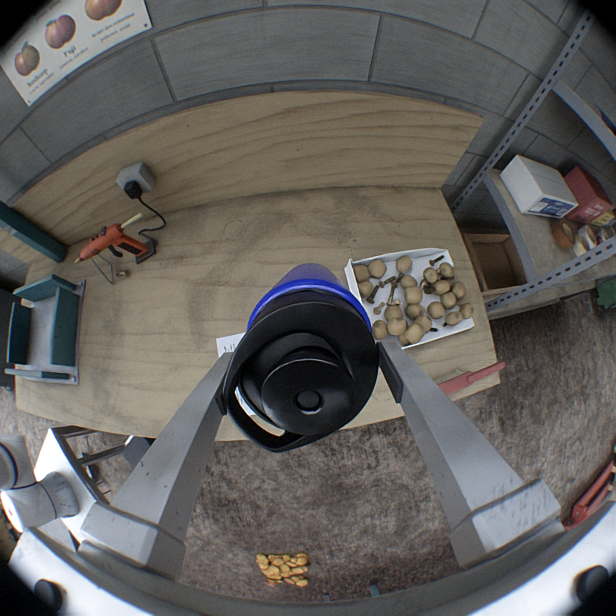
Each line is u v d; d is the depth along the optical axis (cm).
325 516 111.4
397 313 56.4
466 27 22.1
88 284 60.4
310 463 122.5
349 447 126.0
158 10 14.8
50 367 50.0
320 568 96.7
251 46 30.4
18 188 33.0
